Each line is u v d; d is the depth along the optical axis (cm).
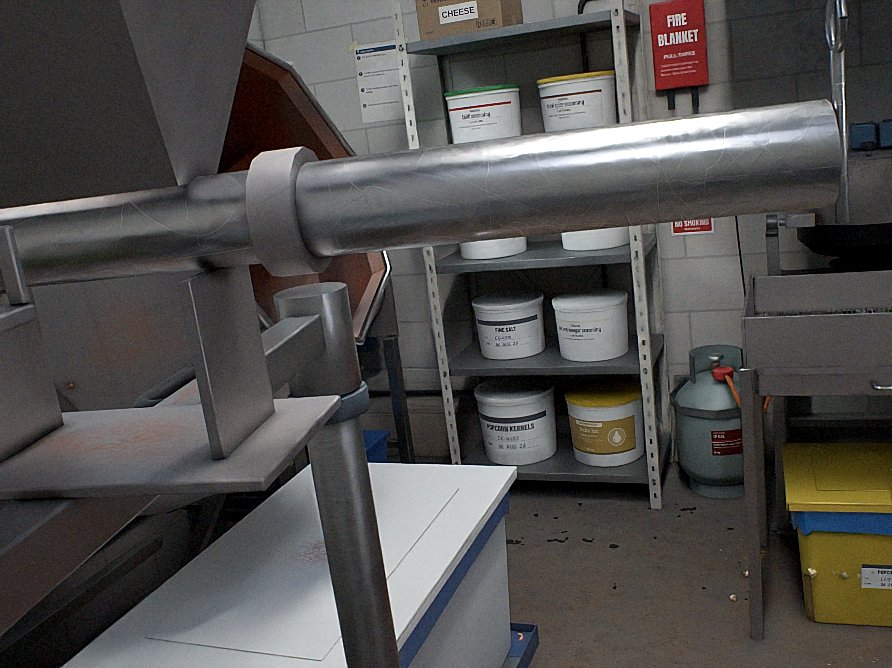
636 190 43.7
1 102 45.5
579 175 44.0
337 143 170.1
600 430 311.2
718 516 292.8
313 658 141.0
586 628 240.4
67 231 50.2
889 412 307.0
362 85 344.6
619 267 327.8
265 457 49.9
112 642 153.5
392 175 46.3
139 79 43.8
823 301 247.4
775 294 251.6
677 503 306.0
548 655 230.7
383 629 102.2
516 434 322.9
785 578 251.1
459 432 370.2
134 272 51.4
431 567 165.6
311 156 50.2
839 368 221.2
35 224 50.7
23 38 42.7
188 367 81.7
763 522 268.2
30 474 52.1
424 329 363.3
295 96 165.7
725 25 293.2
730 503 300.7
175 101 47.1
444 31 294.0
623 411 309.5
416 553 171.8
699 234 314.3
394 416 348.7
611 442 311.8
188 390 69.1
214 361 50.1
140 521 279.8
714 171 42.7
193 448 53.0
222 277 51.9
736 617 235.9
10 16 41.9
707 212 44.4
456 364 323.5
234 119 186.4
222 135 53.3
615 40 268.8
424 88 336.2
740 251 305.1
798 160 41.8
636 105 310.3
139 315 124.8
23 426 57.2
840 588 223.1
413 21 330.8
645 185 43.5
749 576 221.6
